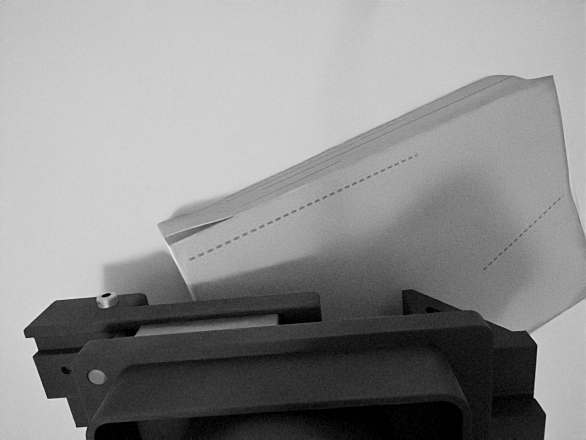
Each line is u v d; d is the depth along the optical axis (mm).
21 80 165
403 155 177
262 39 194
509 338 142
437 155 182
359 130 216
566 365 286
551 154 204
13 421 178
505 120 192
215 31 187
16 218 170
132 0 175
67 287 179
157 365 114
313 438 91
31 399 179
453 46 228
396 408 117
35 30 165
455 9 226
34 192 171
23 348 176
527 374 141
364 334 110
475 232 195
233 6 189
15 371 176
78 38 170
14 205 169
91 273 182
